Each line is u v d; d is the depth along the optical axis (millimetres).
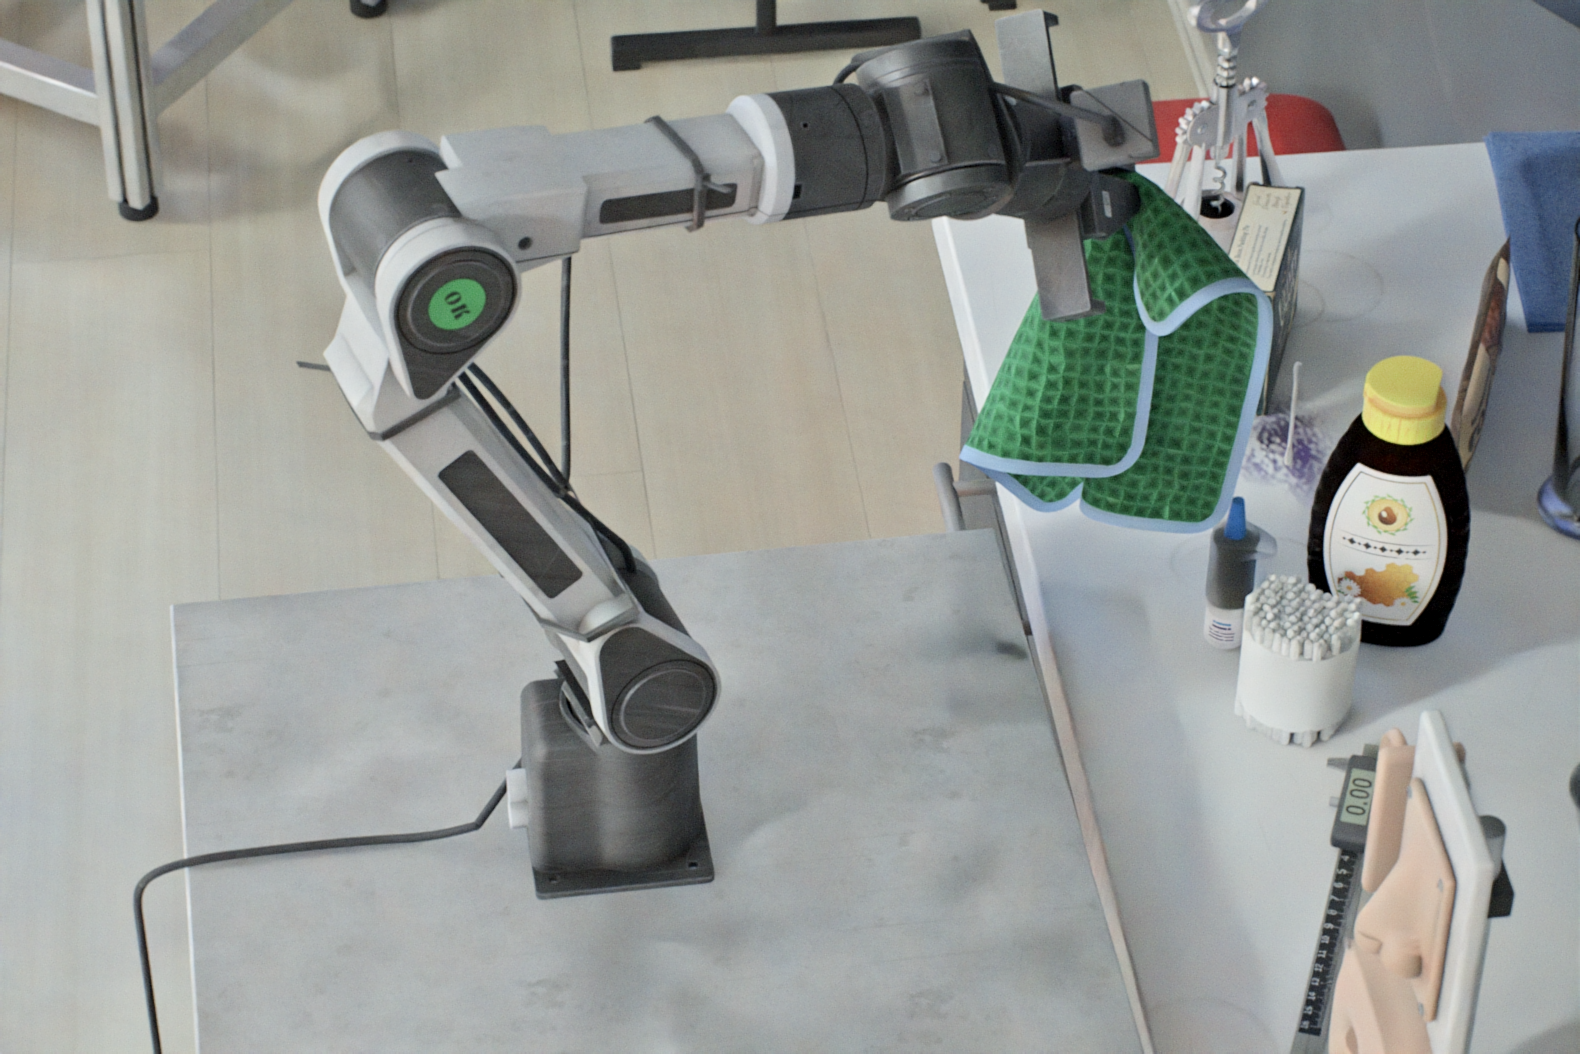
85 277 4014
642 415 3858
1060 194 2003
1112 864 2149
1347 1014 1923
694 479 3789
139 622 3638
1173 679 2255
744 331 3954
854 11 4367
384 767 2154
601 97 4246
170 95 4045
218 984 2037
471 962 2049
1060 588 2311
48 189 4123
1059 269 2033
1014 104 1951
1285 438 2410
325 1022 2019
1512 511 2363
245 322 3962
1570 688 2251
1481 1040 2057
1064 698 2245
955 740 2171
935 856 2107
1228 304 2153
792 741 2170
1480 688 2251
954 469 3801
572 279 4015
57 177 4138
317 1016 2022
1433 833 1829
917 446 3826
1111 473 2191
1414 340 2481
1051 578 2317
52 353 3924
